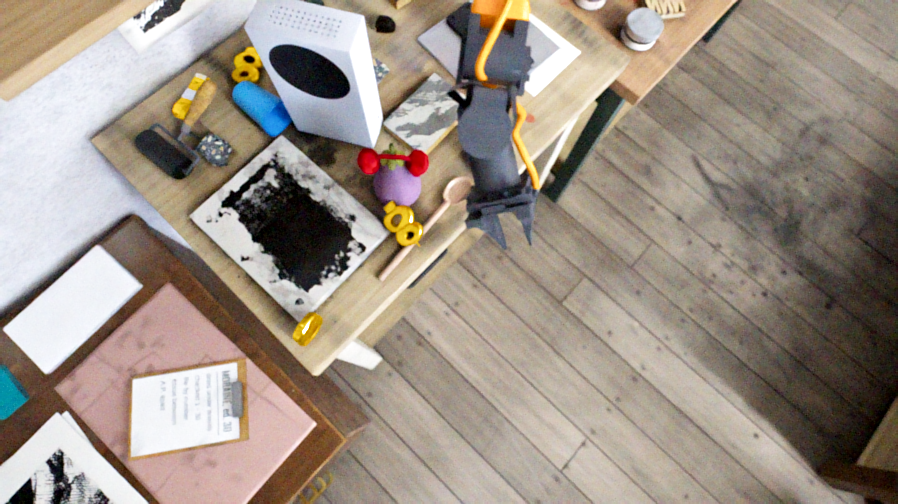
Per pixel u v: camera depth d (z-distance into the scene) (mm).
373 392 1605
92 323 1028
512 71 536
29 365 1007
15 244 961
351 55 664
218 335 1038
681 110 1969
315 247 835
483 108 487
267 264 824
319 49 664
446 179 904
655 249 1788
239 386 993
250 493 950
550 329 1688
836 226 1842
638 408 1621
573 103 962
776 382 1662
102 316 1033
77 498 936
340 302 829
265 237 837
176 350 1025
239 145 909
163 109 925
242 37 980
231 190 860
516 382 1631
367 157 755
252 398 1003
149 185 879
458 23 985
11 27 512
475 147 500
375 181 830
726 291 1751
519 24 527
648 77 1106
